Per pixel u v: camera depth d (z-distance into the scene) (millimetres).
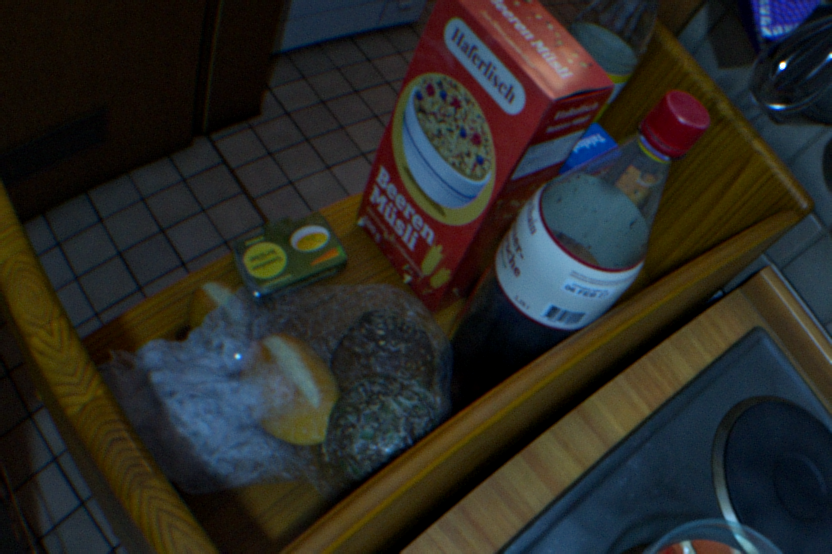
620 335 436
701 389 621
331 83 1337
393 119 424
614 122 621
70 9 536
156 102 876
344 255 484
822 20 441
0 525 575
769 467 635
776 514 623
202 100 1008
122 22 652
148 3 666
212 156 1103
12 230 182
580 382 514
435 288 522
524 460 492
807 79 507
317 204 1258
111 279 923
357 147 1354
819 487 675
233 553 396
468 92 380
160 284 994
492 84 368
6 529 603
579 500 507
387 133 435
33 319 188
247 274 426
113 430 209
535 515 486
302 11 1169
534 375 373
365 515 292
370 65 1424
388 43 1476
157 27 727
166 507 220
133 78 777
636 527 534
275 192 1195
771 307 703
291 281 449
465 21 344
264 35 988
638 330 491
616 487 533
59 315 198
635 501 541
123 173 949
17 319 186
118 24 648
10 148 634
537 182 460
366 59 1419
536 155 414
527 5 375
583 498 511
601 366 527
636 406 574
